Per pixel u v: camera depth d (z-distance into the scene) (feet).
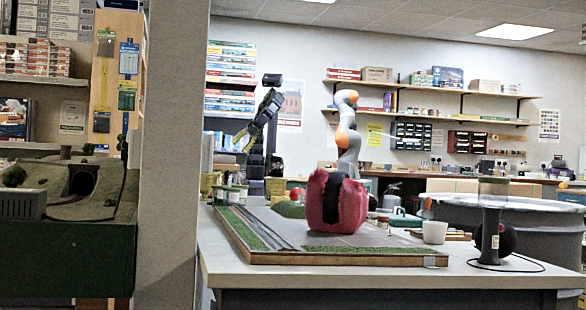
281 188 6.995
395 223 5.613
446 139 21.431
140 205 3.688
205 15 3.754
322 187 4.377
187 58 3.734
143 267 3.698
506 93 21.008
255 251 3.421
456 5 16.581
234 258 3.569
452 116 21.073
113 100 10.961
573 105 22.532
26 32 12.188
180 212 3.740
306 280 3.242
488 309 3.610
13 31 12.233
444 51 21.362
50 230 3.535
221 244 4.060
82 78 12.068
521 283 3.522
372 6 17.257
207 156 4.028
